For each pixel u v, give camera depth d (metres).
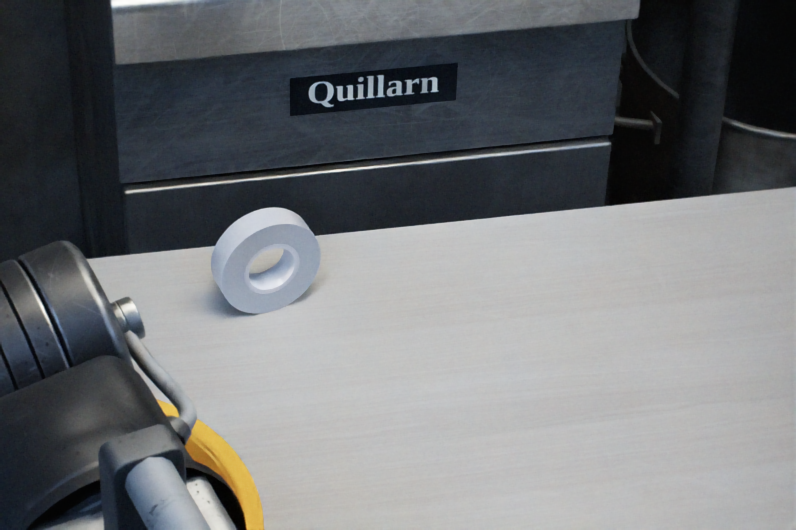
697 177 1.874
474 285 1.442
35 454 0.637
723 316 1.423
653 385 1.366
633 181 2.056
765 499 1.287
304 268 1.405
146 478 0.570
